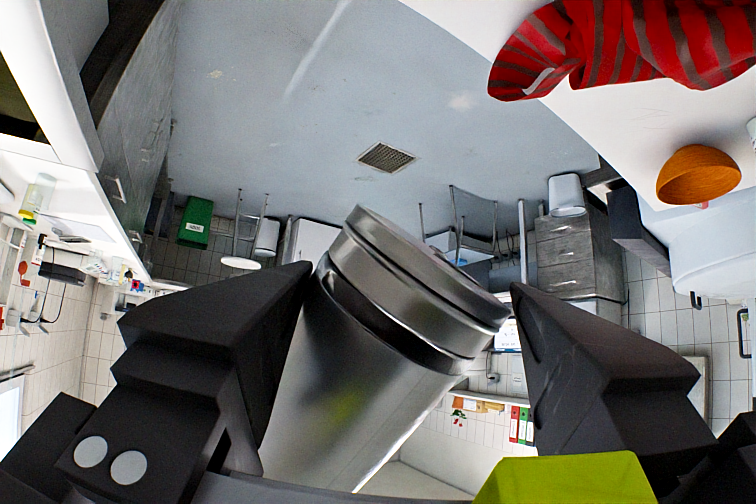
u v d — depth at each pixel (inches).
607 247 87.67
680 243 24.02
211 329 2.27
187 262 126.55
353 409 3.57
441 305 3.38
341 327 3.60
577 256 84.63
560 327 2.95
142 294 100.99
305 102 66.08
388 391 3.56
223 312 2.57
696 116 11.60
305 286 4.17
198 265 128.82
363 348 3.51
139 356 2.11
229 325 2.37
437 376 3.68
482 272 133.85
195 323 2.31
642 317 84.46
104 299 96.84
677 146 13.97
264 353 2.90
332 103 66.15
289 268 4.04
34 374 56.57
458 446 131.67
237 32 47.90
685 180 15.34
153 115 44.47
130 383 1.99
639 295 86.63
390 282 3.47
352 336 3.55
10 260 37.92
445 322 3.46
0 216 32.72
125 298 100.57
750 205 16.71
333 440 3.64
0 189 23.09
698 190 15.02
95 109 20.69
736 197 17.47
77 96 14.21
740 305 61.44
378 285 3.51
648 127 13.17
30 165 20.22
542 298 3.78
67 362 80.93
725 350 62.46
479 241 136.24
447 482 130.73
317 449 3.66
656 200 19.88
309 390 3.65
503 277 129.05
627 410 1.99
